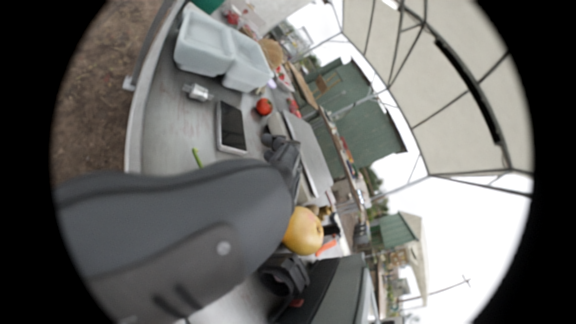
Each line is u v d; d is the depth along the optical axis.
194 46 0.180
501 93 0.349
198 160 0.174
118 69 0.520
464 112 0.863
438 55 0.873
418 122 1.751
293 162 0.072
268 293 0.191
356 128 3.533
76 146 0.270
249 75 0.303
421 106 1.546
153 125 0.148
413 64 1.310
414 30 0.970
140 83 0.100
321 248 0.411
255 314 0.150
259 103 0.398
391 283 4.190
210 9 0.310
